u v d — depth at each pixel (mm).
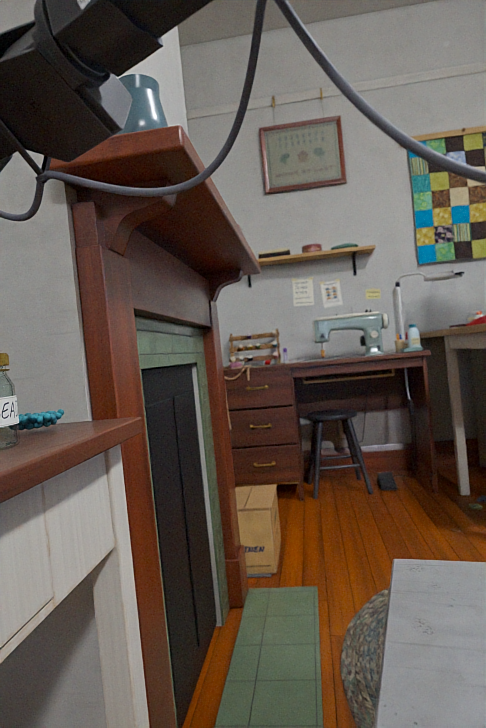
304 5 2985
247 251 1386
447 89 3064
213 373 1621
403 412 3154
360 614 1510
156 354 1108
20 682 790
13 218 334
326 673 1258
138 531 802
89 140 291
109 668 605
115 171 727
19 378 775
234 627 1515
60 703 782
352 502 2609
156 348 1113
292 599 1642
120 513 614
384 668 266
